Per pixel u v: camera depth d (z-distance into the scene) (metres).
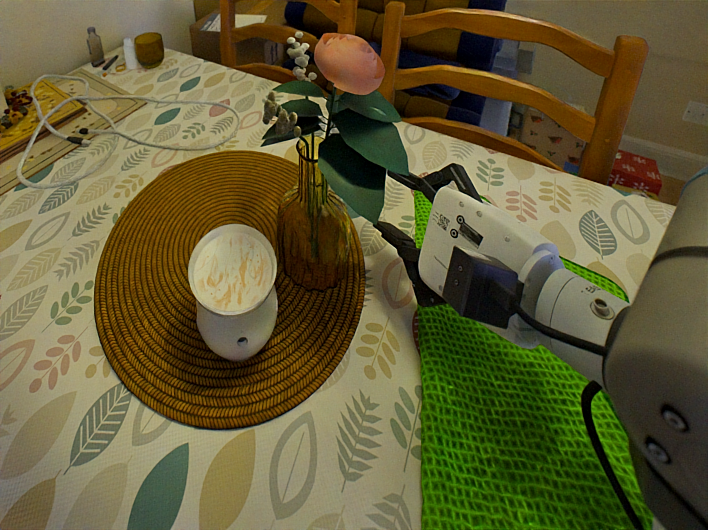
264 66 1.053
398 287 0.468
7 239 0.564
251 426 0.359
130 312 0.455
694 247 0.174
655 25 1.406
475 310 0.279
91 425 0.367
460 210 0.372
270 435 0.353
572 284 0.290
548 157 1.579
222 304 0.373
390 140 0.378
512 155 0.720
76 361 0.416
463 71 0.741
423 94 1.027
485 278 0.282
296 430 0.355
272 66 1.040
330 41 0.379
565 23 1.574
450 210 0.380
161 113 0.838
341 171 0.376
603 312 0.265
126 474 0.335
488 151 0.669
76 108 0.818
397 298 0.456
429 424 0.343
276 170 0.653
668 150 1.485
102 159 0.702
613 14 1.471
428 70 0.775
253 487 0.324
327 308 0.447
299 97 0.859
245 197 0.604
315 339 0.418
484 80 0.722
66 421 0.371
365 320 0.436
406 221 0.552
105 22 1.171
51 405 0.383
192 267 0.399
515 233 0.330
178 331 0.434
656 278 0.171
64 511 0.318
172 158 0.704
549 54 1.642
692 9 1.335
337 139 0.406
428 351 0.392
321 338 0.418
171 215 0.581
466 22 0.717
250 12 1.375
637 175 1.404
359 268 0.488
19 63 0.983
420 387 0.378
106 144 0.752
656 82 1.454
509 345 0.401
